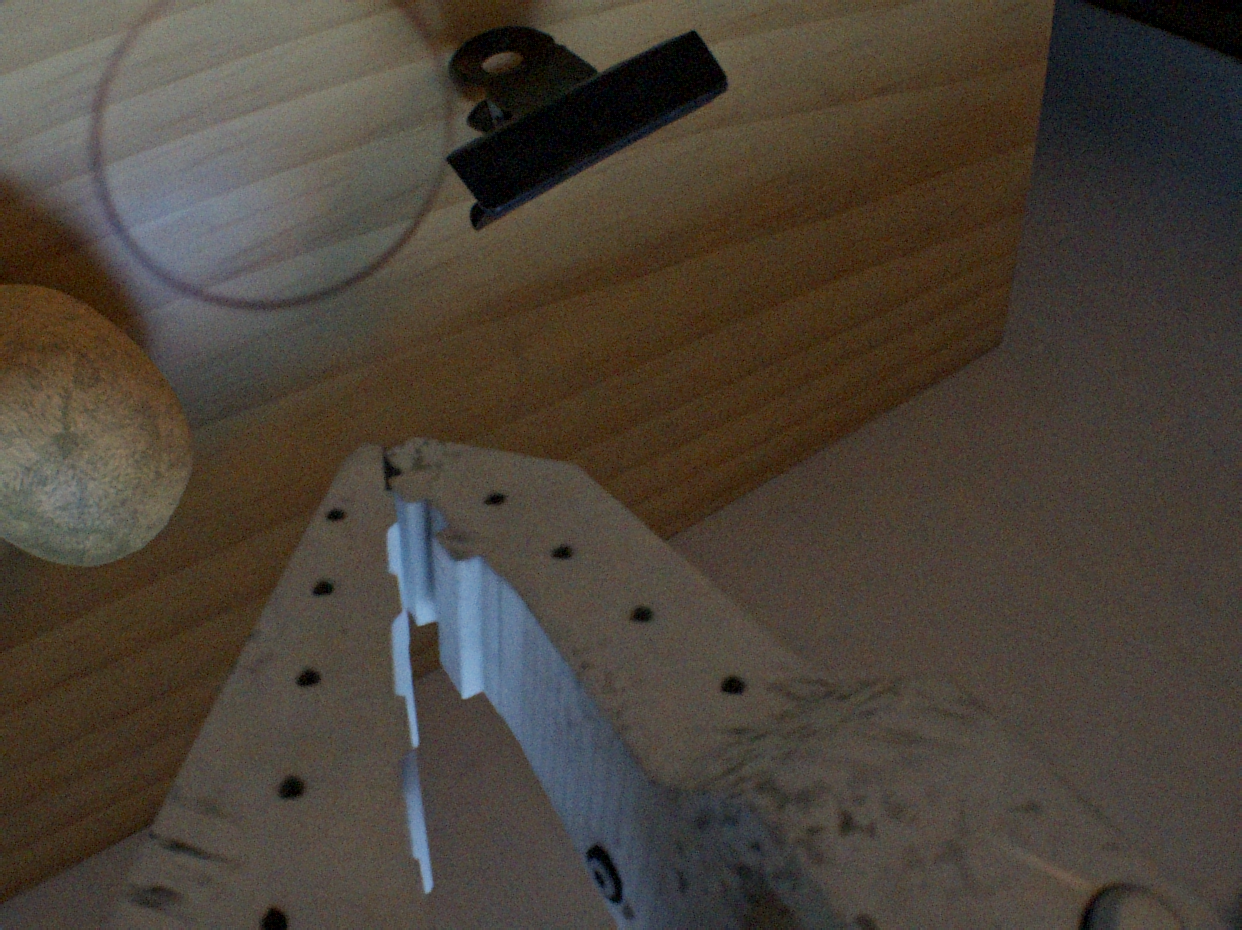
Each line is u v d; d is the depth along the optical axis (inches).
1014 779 2.06
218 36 6.04
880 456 13.00
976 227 12.08
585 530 3.33
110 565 7.91
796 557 11.94
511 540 3.27
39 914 9.40
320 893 2.14
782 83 8.97
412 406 8.80
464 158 5.83
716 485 12.11
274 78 6.43
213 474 8.01
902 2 9.18
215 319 7.23
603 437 10.46
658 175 8.82
